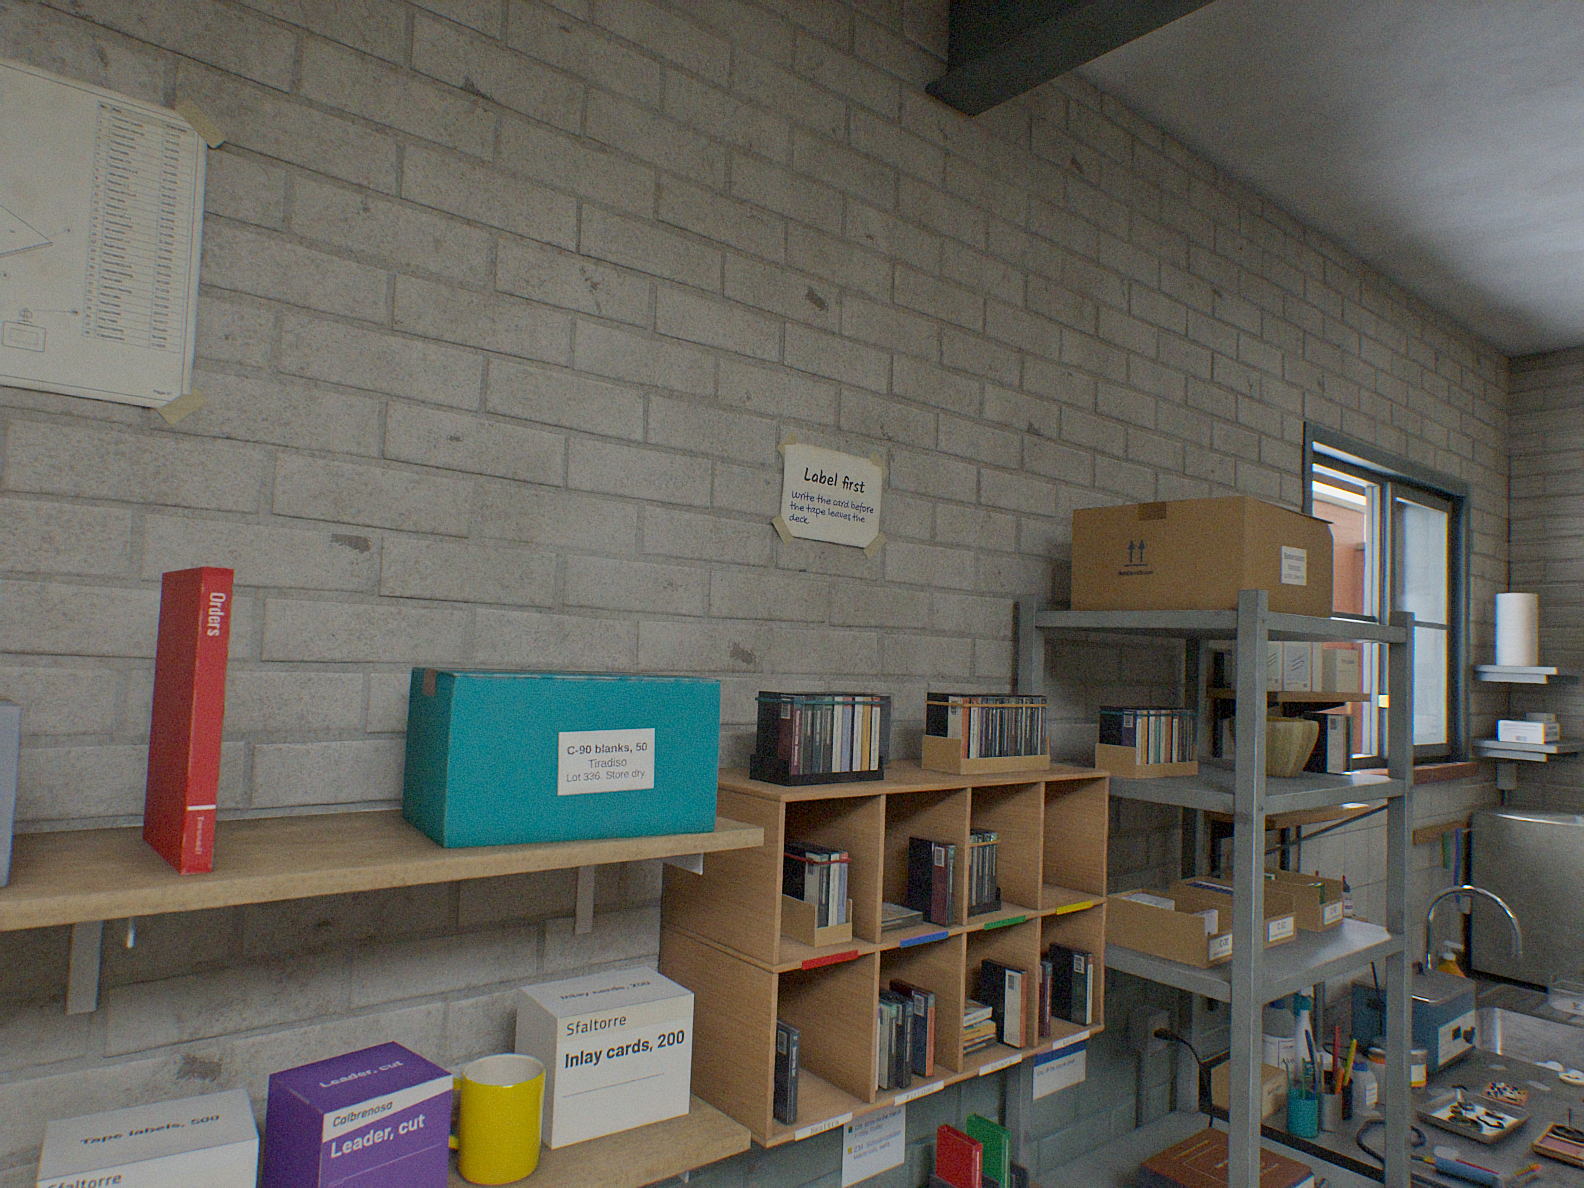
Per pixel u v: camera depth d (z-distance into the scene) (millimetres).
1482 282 2956
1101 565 1745
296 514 1085
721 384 1443
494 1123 968
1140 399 2123
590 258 1317
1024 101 1892
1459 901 3086
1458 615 3312
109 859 840
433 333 1181
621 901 1330
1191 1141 1776
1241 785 1489
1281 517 1671
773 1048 1176
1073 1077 1931
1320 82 1989
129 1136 850
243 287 1056
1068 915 1639
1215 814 2201
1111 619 1675
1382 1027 2410
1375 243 2720
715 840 1078
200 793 806
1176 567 1647
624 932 1327
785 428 1514
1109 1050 2018
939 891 1387
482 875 916
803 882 1288
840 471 1574
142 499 997
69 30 967
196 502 1027
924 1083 1339
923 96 1723
